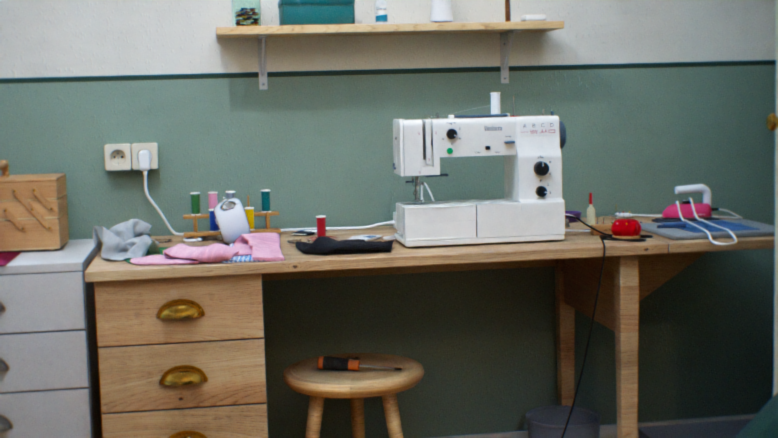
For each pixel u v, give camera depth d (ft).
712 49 10.772
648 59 10.688
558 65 10.563
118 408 8.307
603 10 10.576
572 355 10.570
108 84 9.974
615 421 10.997
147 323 8.277
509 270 10.688
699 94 10.797
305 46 10.197
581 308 9.996
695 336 11.034
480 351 10.724
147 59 10.002
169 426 8.376
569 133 10.644
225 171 10.201
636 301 8.917
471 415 10.773
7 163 9.718
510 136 8.973
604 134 10.696
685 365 11.049
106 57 9.948
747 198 10.974
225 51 10.096
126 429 8.330
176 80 10.057
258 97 10.180
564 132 9.099
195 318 8.326
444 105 10.440
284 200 10.306
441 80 10.412
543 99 10.574
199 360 8.361
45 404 8.643
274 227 10.316
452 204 8.953
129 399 8.312
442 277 10.597
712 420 11.123
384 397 8.952
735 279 11.038
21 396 8.610
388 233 9.829
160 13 9.980
